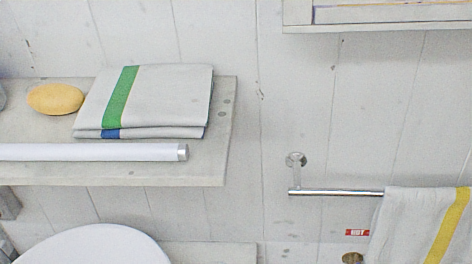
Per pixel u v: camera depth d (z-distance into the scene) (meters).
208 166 0.604
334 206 1.003
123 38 0.754
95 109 0.652
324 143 0.879
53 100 0.690
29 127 0.700
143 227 1.109
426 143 0.860
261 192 0.990
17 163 0.635
